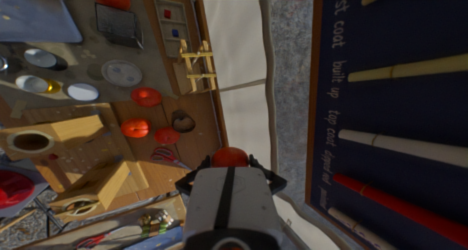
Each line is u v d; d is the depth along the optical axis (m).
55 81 0.349
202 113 0.526
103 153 0.418
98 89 0.388
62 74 0.353
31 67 0.330
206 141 0.563
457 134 0.112
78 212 0.279
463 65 0.094
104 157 0.421
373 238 0.177
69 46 0.345
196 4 0.410
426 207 0.139
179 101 0.482
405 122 0.136
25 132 0.218
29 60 0.307
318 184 0.255
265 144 0.459
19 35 0.310
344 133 0.172
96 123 0.354
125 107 0.424
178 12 0.411
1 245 0.997
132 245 0.642
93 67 0.372
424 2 0.109
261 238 0.076
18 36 0.310
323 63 0.190
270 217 0.120
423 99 0.123
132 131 0.384
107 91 0.397
